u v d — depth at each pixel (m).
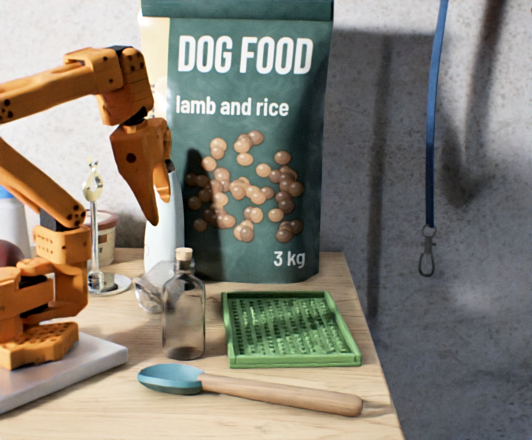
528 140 1.163
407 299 1.214
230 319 0.887
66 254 0.771
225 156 0.992
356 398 0.681
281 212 1.004
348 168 1.172
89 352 0.767
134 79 0.782
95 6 1.125
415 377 1.241
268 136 0.984
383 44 1.135
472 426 1.258
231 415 0.684
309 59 0.991
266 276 1.021
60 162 1.171
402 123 1.158
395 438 0.651
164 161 0.874
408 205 1.184
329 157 1.169
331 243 1.196
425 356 1.234
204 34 1.006
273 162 0.990
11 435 0.643
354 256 1.200
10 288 0.736
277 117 0.979
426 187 1.125
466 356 1.234
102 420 0.671
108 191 1.180
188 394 0.721
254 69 0.987
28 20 1.129
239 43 0.997
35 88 0.718
